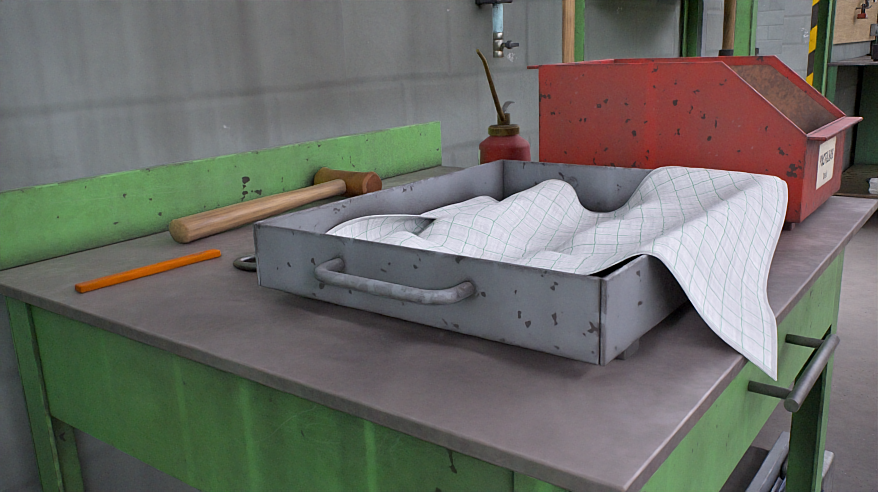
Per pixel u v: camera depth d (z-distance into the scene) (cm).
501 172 93.4
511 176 92.9
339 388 48.1
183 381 62.4
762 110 80.0
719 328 51.4
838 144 92.6
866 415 218.1
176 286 70.7
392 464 49.4
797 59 419.7
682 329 55.6
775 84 98.7
